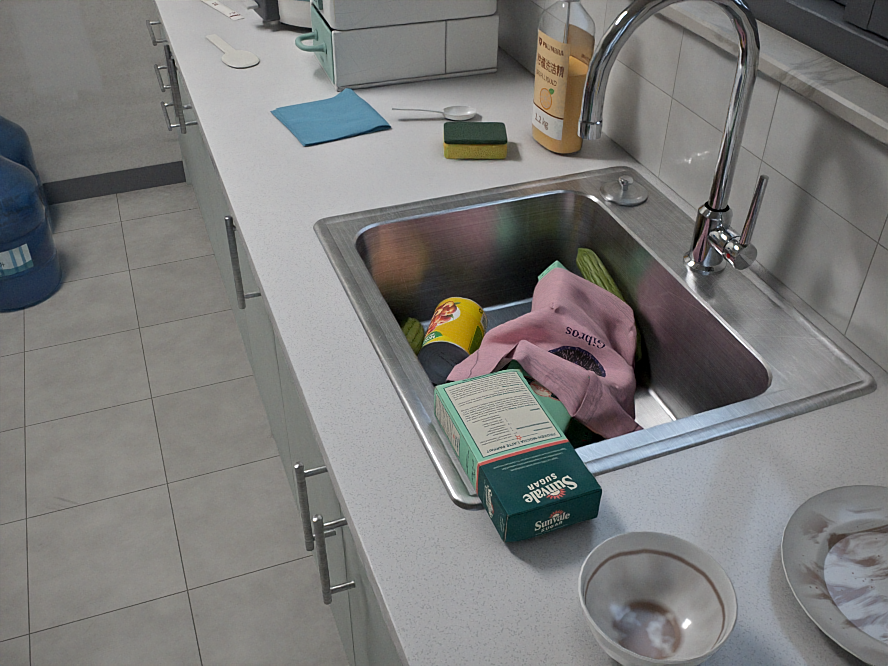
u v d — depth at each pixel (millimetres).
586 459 832
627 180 1218
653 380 1164
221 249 2106
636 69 1276
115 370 2229
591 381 971
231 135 1379
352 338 976
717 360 1027
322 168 1294
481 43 1554
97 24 2619
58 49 2619
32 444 2016
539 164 1313
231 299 2141
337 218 1173
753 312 1021
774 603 708
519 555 745
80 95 2723
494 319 1290
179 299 2476
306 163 1306
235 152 1332
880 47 925
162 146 2920
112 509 1868
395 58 1518
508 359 965
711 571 670
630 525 772
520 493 741
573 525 771
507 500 735
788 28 1048
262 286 1055
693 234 1078
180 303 2461
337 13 1441
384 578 725
